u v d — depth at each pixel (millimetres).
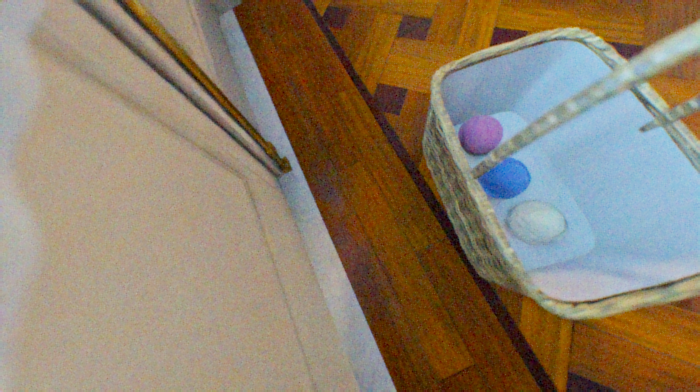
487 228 284
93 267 96
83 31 148
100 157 122
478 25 561
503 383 355
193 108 250
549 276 334
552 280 317
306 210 481
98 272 97
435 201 450
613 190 346
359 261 436
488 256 319
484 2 580
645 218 317
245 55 639
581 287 275
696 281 228
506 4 568
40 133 100
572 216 399
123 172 131
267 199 351
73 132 114
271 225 316
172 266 134
